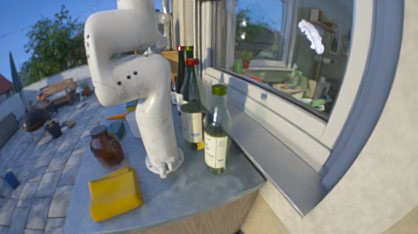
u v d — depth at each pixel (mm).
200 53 1024
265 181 364
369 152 129
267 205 394
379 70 129
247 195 386
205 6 794
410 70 56
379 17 109
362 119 179
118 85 225
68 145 1644
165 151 365
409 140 69
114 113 711
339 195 177
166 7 1059
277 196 343
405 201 62
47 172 1139
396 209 73
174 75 703
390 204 85
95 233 210
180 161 417
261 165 350
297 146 409
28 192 778
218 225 445
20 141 1509
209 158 358
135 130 500
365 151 135
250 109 616
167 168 392
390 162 96
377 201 108
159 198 316
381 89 134
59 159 1370
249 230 543
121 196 274
